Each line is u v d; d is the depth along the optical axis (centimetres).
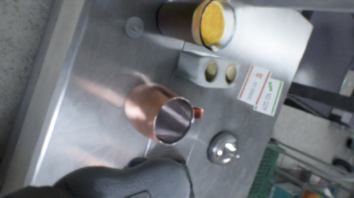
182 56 53.9
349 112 107.2
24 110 118.5
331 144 376.3
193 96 60.6
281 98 83.5
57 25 113.9
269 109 73.9
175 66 55.4
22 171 106.9
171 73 55.1
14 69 119.9
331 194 282.7
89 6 42.2
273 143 242.8
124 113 50.9
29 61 122.7
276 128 272.9
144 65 50.7
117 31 45.7
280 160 296.8
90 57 44.1
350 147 412.3
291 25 76.2
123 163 53.9
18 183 107.3
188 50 54.3
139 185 17.5
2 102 120.6
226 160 67.0
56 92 44.2
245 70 69.2
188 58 51.9
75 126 45.7
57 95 43.6
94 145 48.9
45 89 108.0
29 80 122.5
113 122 50.0
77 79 43.8
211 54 57.5
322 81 153.4
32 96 117.6
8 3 112.2
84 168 17.1
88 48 43.5
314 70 144.2
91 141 48.3
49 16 121.4
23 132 116.1
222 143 66.4
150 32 49.6
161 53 52.3
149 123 42.7
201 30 42.6
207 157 68.6
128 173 17.8
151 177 18.1
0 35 113.5
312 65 141.4
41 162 43.9
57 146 44.8
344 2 44.8
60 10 115.3
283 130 282.7
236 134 74.3
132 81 50.1
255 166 85.1
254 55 69.8
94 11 42.5
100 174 16.8
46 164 44.5
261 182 248.3
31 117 112.8
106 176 16.8
